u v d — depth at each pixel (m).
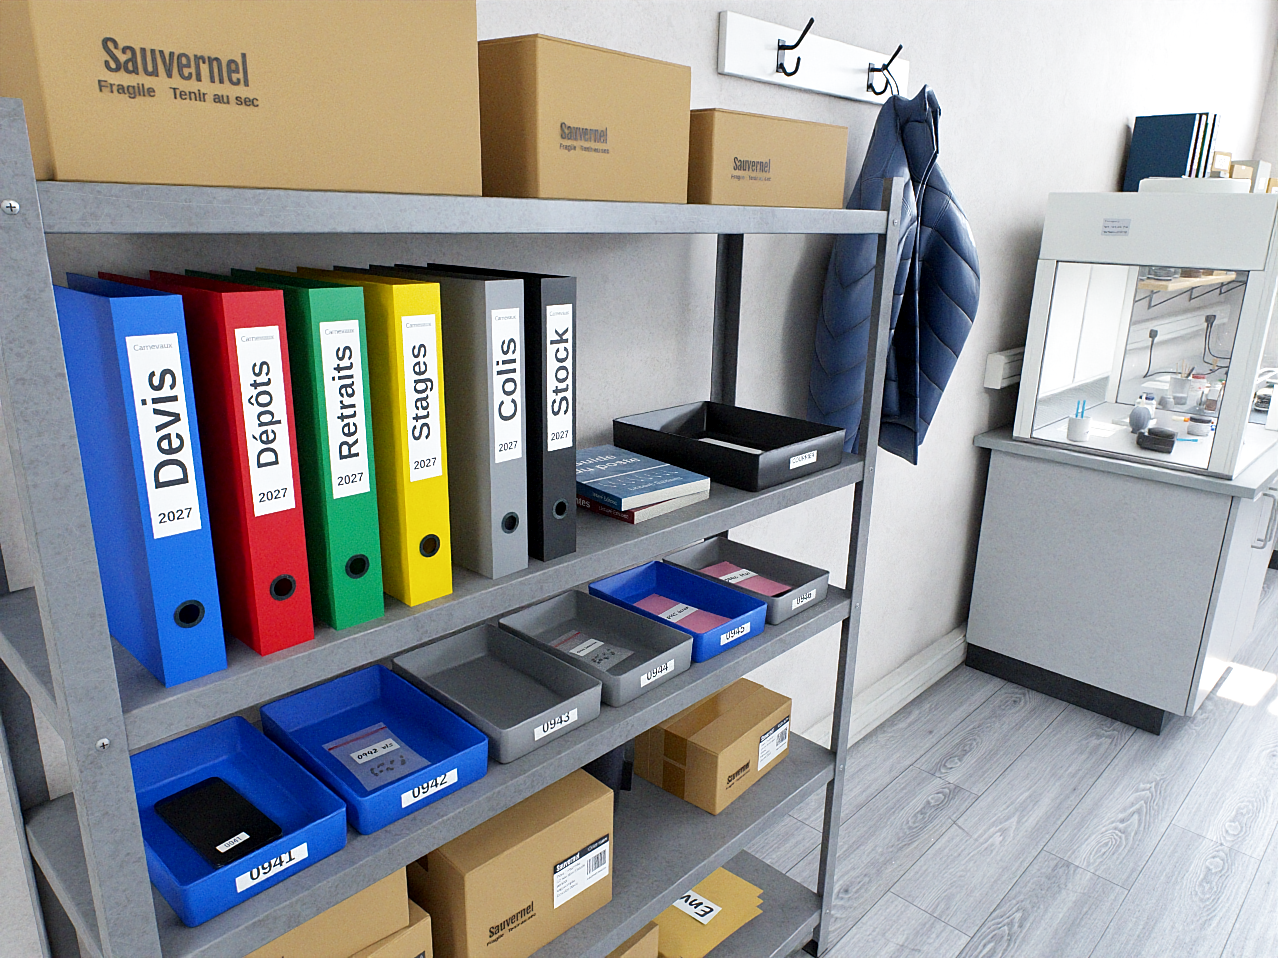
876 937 1.854
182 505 0.727
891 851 2.106
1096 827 2.208
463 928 1.131
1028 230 2.759
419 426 0.875
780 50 1.690
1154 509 2.490
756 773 1.600
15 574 0.978
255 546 0.780
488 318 0.907
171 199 0.657
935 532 2.736
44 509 0.637
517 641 1.288
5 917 1.046
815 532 2.211
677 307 1.667
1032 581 2.768
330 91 0.750
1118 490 2.545
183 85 0.673
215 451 0.786
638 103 1.033
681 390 1.726
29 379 0.614
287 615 0.816
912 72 2.083
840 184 1.365
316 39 0.733
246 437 0.754
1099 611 2.647
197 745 1.047
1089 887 2.008
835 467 1.460
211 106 0.690
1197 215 2.306
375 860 0.927
